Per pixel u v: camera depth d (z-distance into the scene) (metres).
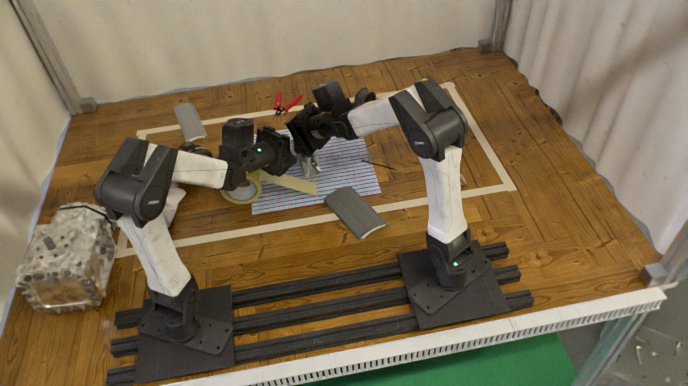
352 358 1.039
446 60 1.796
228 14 1.605
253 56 1.724
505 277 1.117
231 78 1.761
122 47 1.609
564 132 1.492
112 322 1.123
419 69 1.764
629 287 1.115
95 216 1.199
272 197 1.367
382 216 1.300
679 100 1.036
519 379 1.636
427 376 1.662
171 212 1.324
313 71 1.969
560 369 1.651
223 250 1.250
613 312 1.093
